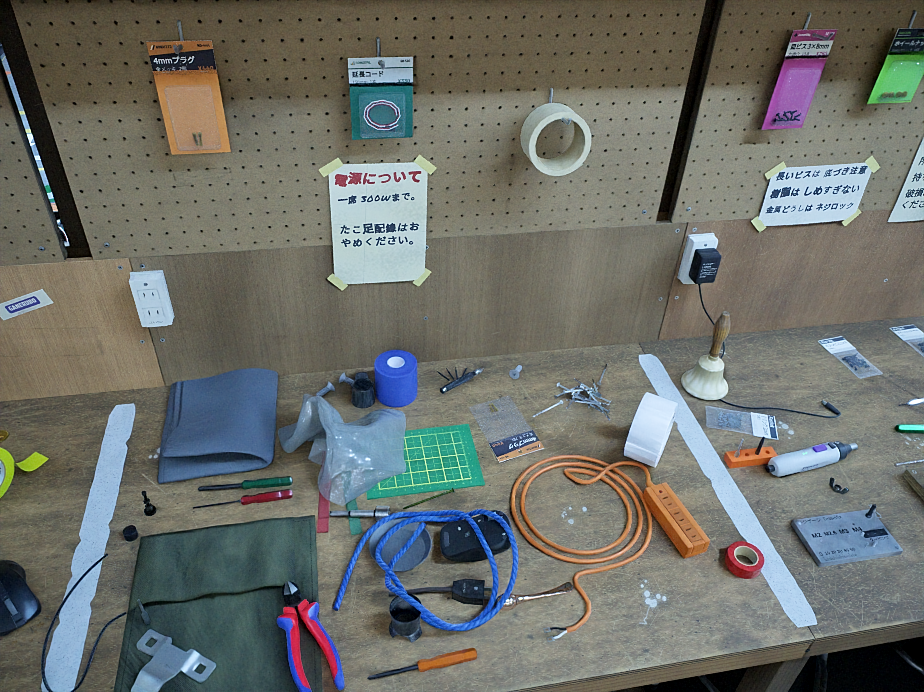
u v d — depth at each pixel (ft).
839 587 3.327
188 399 4.077
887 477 3.859
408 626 2.978
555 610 3.185
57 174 3.479
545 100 3.569
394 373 4.005
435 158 3.649
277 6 3.093
